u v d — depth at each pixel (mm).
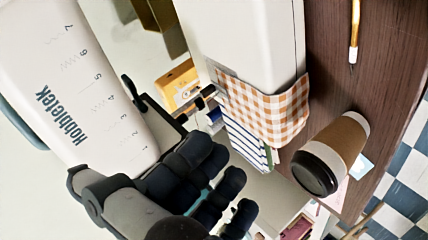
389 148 288
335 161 261
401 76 221
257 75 293
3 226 500
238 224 138
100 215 84
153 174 115
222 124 685
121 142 235
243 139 566
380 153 307
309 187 292
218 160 137
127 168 254
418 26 177
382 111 268
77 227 667
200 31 334
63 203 601
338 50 273
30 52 149
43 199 555
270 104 309
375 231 1747
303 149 283
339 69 289
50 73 165
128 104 227
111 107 212
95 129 211
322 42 285
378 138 296
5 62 139
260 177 687
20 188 500
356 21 223
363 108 291
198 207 140
